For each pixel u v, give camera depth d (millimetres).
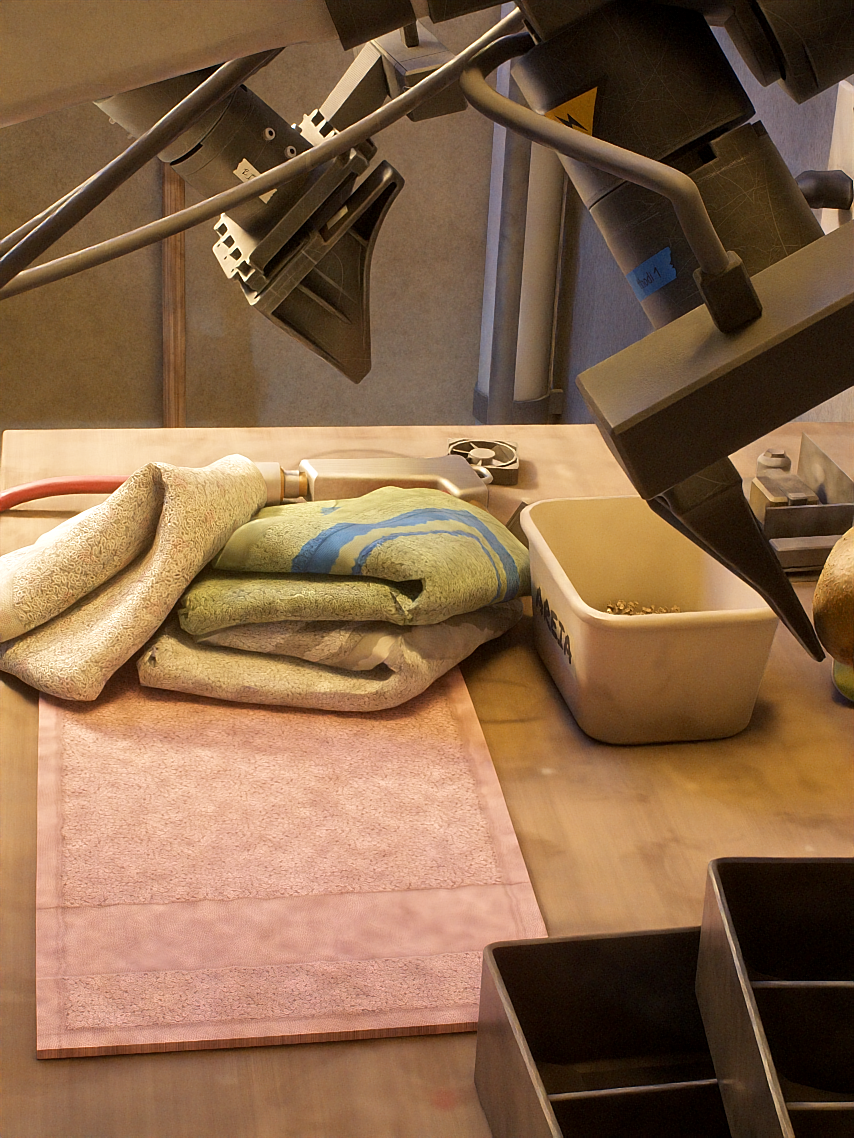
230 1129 749
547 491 1250
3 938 840
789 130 1590
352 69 1154
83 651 986
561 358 2348
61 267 759
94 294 2280
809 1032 680
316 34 618
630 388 562
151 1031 787
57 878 870
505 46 659
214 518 1016
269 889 871
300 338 1168
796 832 937
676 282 642
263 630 1004
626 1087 775
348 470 1205
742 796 962
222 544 1029
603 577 1083
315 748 971
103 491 1191
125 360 2316
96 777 940
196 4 611
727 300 554
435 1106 765
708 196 633
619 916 875
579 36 634
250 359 2336
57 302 2278
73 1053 777
